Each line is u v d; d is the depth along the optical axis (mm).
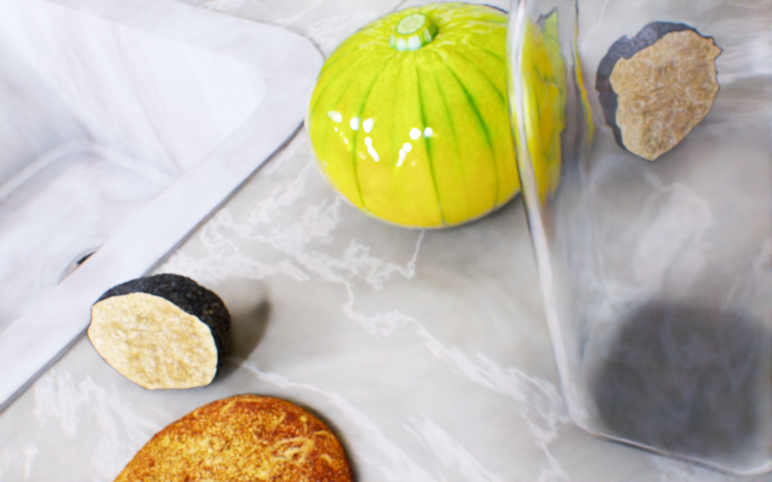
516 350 256
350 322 283
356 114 252
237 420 256
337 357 273
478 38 255
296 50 418
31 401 298
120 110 588
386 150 247
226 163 364
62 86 636
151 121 563
